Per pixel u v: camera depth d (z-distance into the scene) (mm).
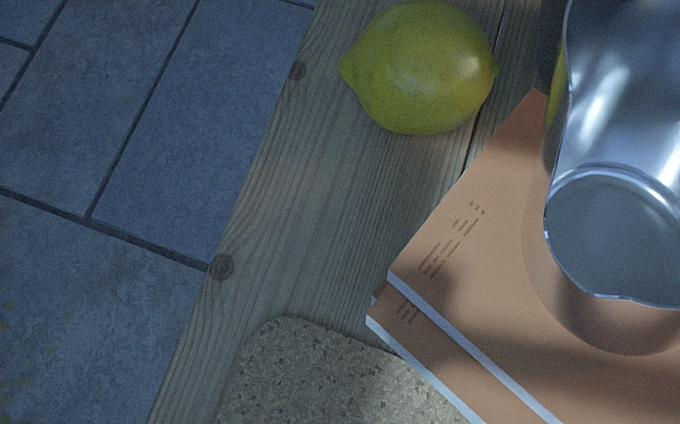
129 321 1277
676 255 399
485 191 424
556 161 317
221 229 1356
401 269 400
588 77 368
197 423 419
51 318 1282
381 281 456
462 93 457
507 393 379
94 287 1307
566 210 413
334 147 503
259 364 429
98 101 1496
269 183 491
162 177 1410
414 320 398
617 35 355
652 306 322
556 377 371
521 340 380
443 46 450
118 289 1305
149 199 1388
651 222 409
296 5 1611
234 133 1453
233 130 1456
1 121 1479
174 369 433
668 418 360
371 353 431
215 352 438
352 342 434
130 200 1388
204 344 440
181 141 1447
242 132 1453
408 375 424
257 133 1451
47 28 1596
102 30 1583
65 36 1577
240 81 1512
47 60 1548
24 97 1506
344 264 462
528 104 456
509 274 398
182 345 440
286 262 464
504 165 432
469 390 380
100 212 1378
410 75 451
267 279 459
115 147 1443
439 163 495
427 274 398
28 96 1506
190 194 1391
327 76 531
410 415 414
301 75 532
